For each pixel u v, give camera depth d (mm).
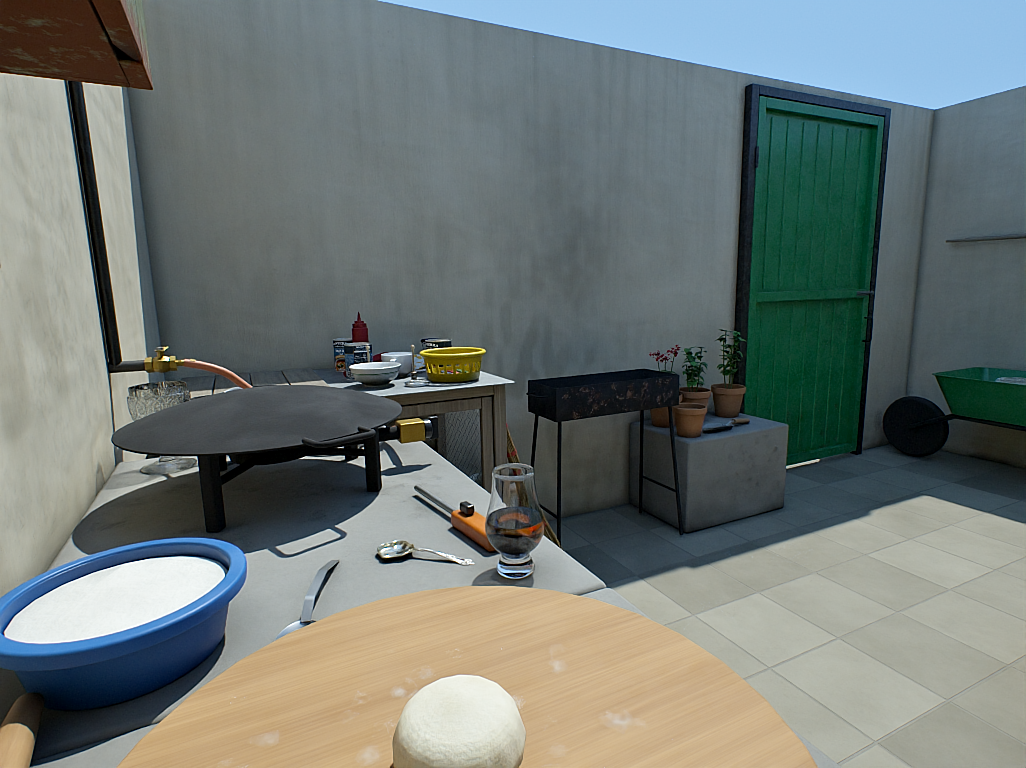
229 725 336
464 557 656
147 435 744
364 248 2124
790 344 3203
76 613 458
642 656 390
